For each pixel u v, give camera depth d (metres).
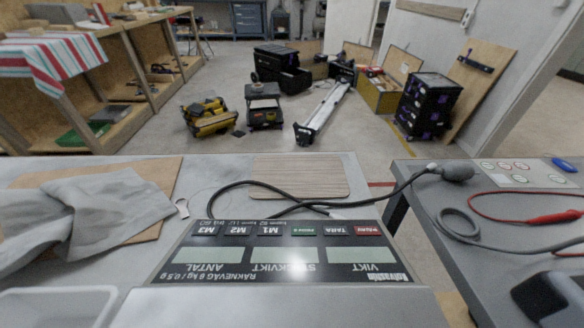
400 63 2.605
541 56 1.443
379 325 0.177
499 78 1.719
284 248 0.269
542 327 0.257
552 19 1.398
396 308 0.186
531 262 0.322
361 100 2.887
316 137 2.192
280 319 0.179
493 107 1.767
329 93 2.798
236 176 0.453
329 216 0.369
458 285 0.315
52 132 1.924
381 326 0.177
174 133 2.227
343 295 0.193
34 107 1.826
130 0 2.947
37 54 1.338
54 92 1.386
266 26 5.896
